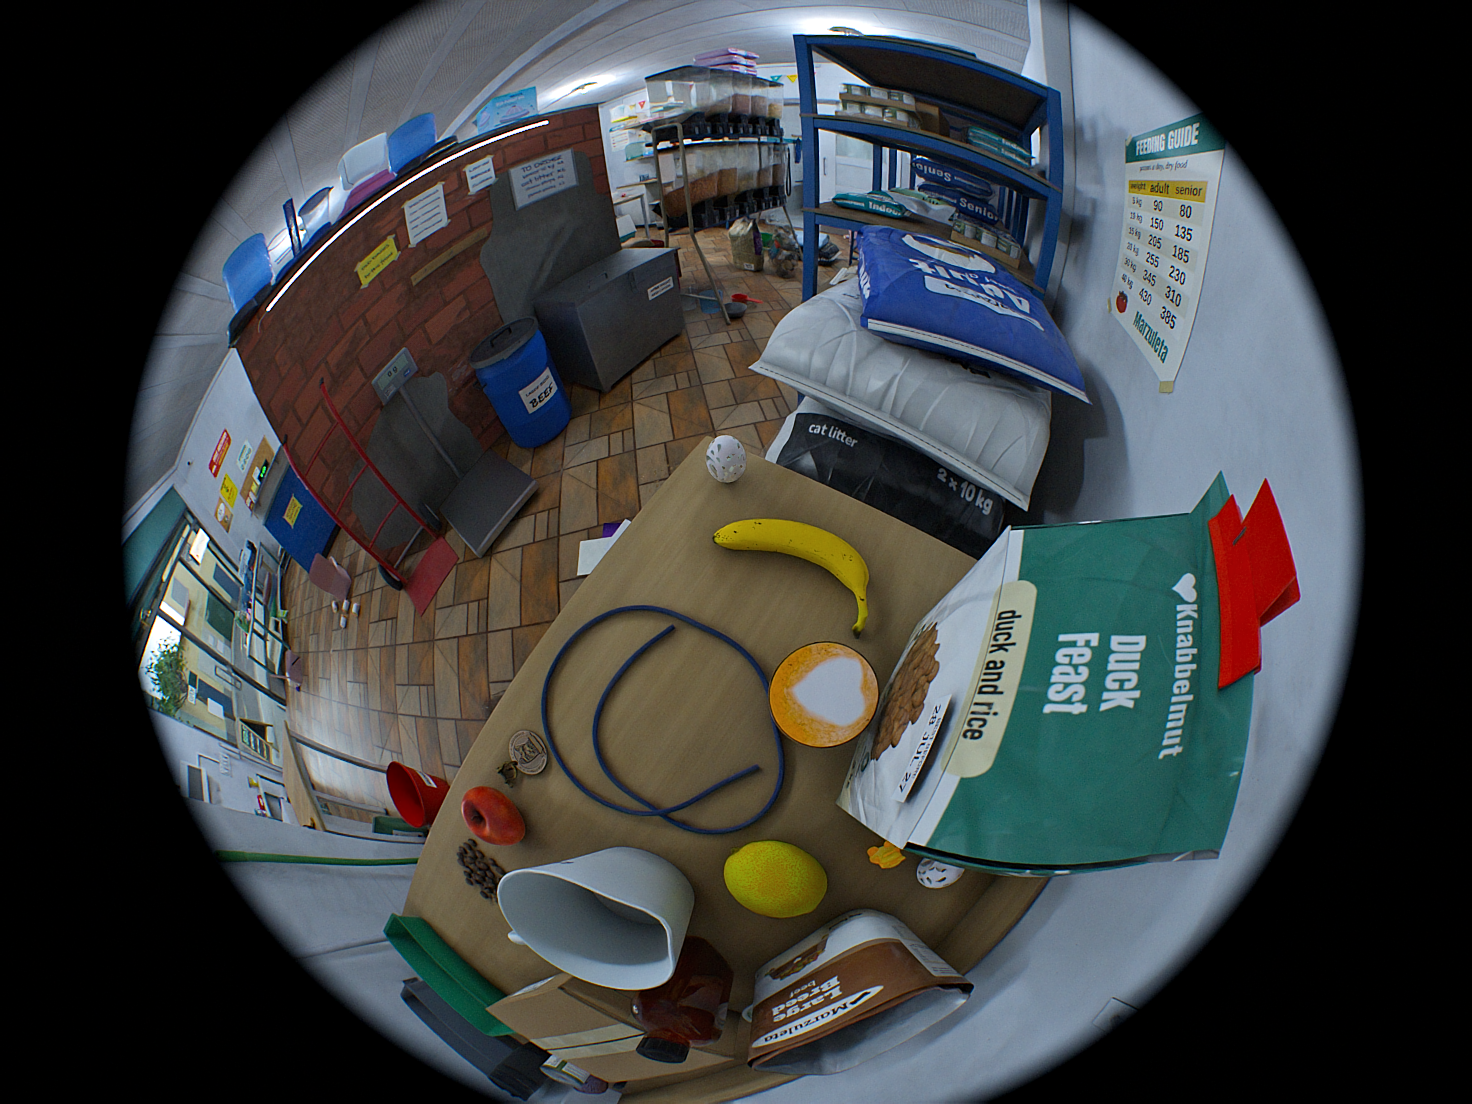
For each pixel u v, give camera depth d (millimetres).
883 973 70
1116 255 244
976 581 214
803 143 624
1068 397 664
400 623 1253
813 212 854
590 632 371
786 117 2668
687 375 1938
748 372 1922
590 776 293
